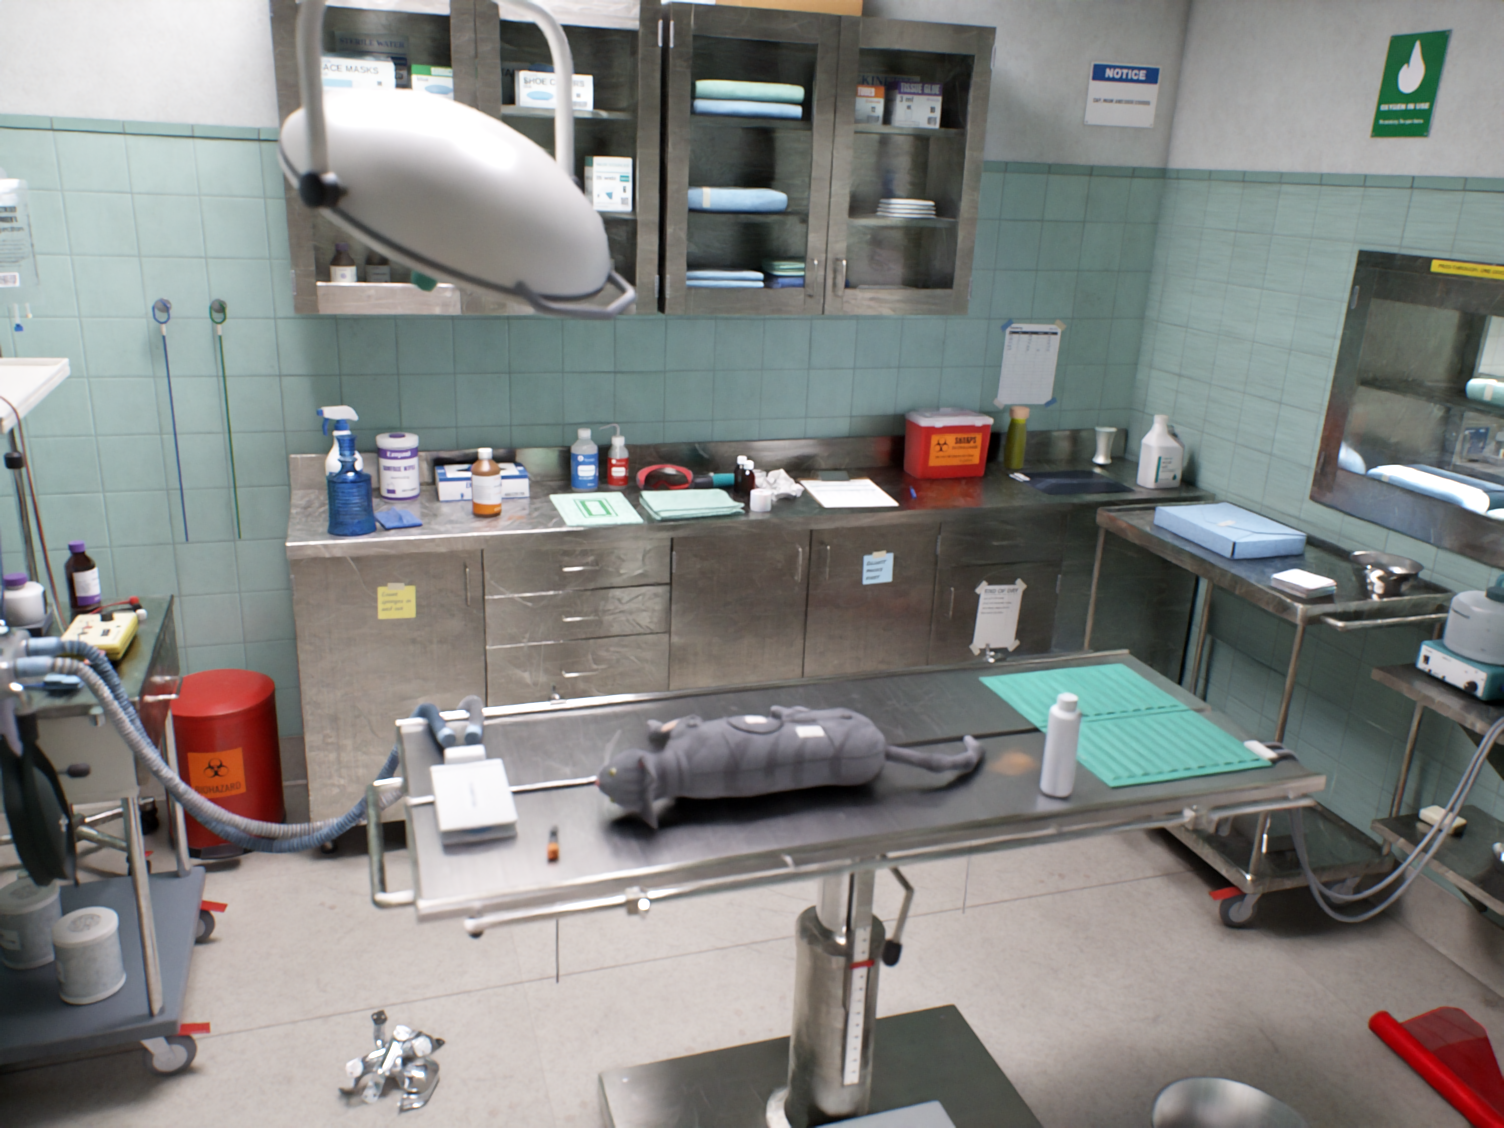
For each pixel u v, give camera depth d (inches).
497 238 61.08
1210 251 146.59
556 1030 104.42
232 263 123.66
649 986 110.35
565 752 80.65
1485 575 113.99
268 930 116.03
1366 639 127.68
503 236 61.24
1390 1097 101.32
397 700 123.78
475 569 122.01
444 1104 96.00
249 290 124.92
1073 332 156.66
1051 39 143.38
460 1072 99.33
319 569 117.17
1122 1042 106.02
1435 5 115.63
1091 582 146.57
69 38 113.66
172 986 98.02
